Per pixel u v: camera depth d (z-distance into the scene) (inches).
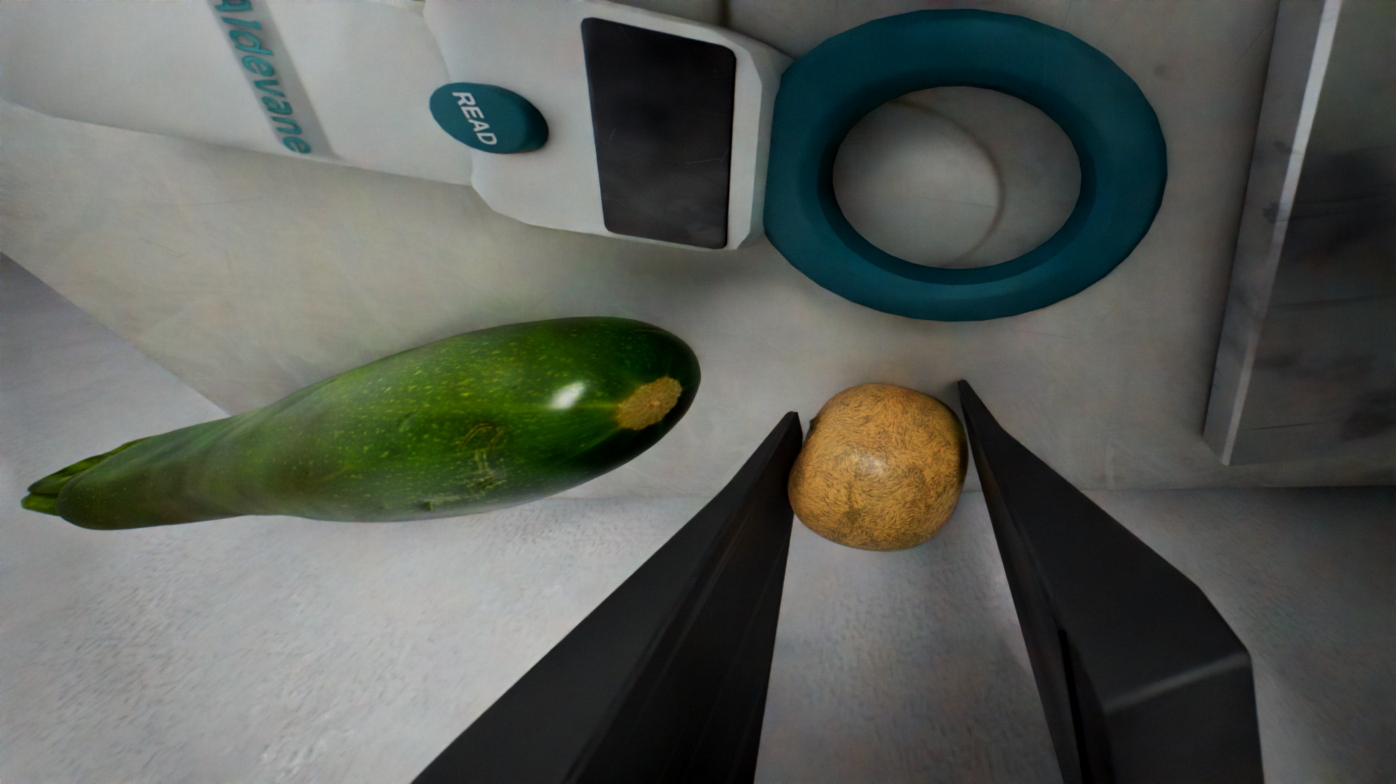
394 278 3.95
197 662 4.49
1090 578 2.08
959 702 4.26
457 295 4.07
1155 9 2.95
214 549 5.65
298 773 3.75
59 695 4.23
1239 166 3.59
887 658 4.60
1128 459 5.82
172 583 5.24
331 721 4.07
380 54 2.18
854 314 4.33
